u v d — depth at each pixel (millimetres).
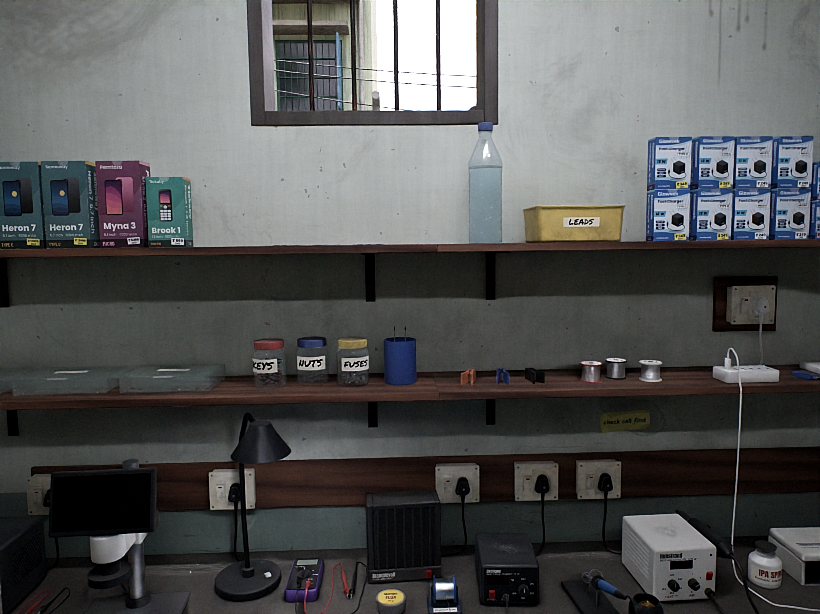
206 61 1415
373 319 1486
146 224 1272
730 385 1314
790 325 1528
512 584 1269
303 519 1525
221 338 1476
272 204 1451
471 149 1458
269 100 1485
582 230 1304
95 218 1273
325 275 1472
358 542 1537
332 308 1480
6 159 1418
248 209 1450
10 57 1398
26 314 1453
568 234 1304
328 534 1532
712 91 1467
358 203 1459
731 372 1328
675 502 1560
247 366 1485
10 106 1408
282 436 1504
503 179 1467
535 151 1464
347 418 1506
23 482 1489
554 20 1437
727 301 1498
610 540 1559
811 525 1580
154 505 1123
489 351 1505
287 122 1431
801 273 1517
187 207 1277
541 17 1436
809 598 1295
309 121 1433
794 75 1471
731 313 1475
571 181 1474
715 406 1540
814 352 1537
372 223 1465
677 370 1476
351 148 1446
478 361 1506
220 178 1441
